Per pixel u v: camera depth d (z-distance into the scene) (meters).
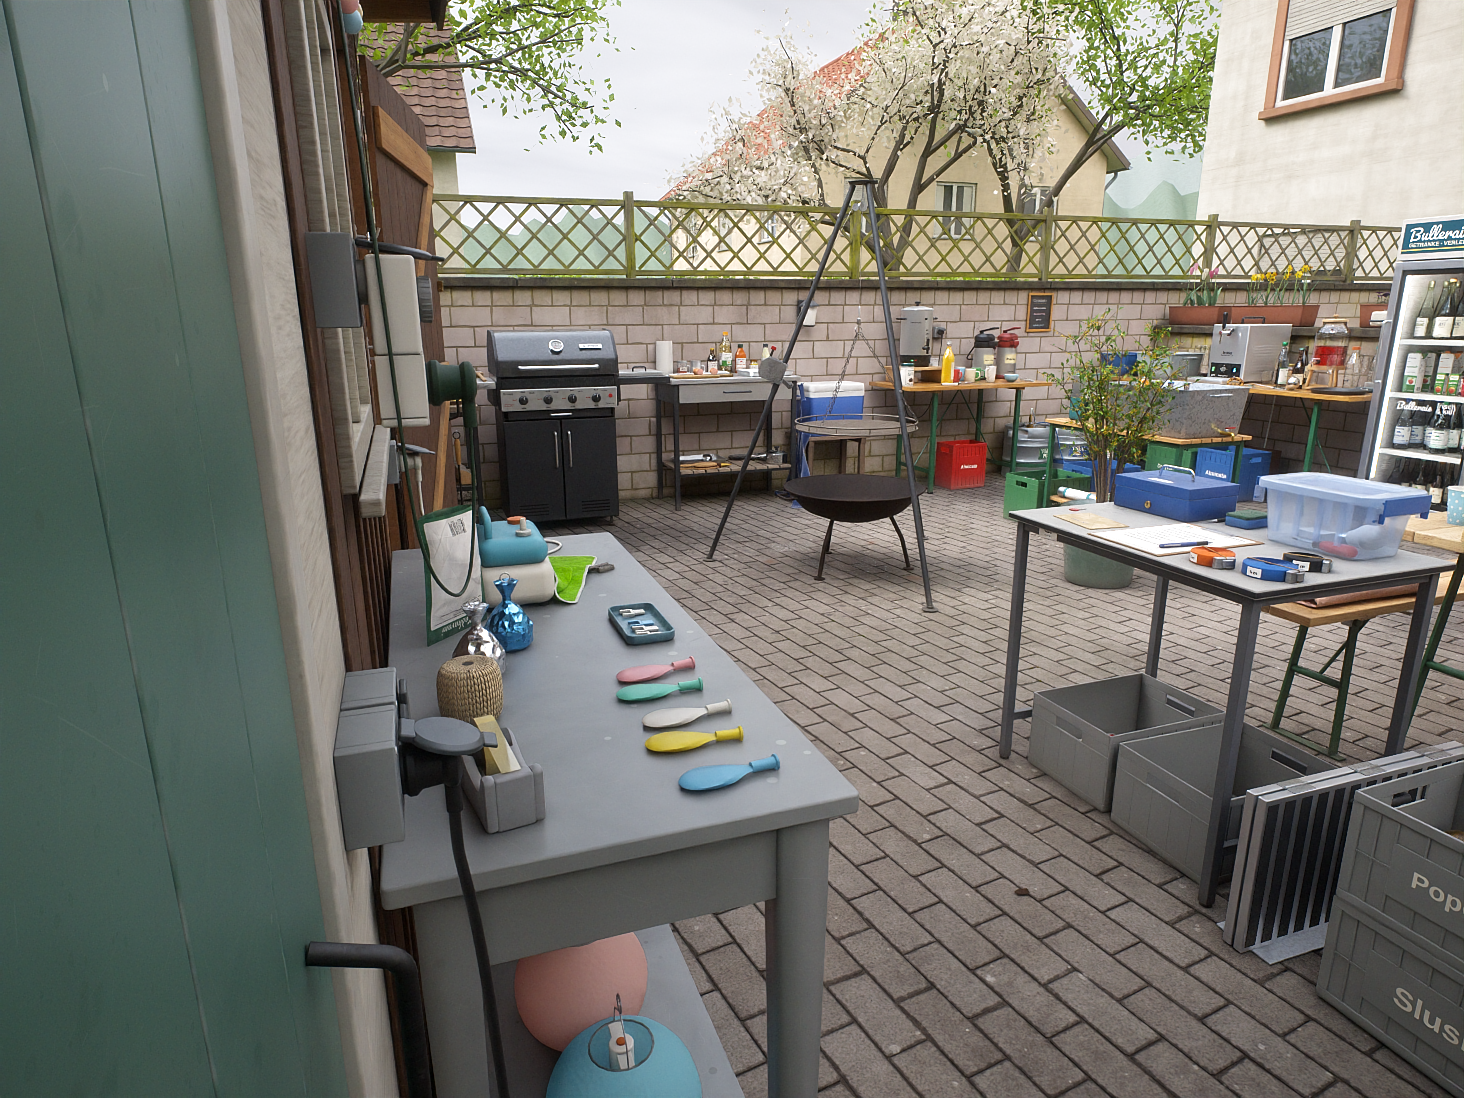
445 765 0.649
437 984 0.823
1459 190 8.799
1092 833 2.242
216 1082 0.274
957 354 6.905
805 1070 1.009
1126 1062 1.559
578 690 1.157
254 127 0.525
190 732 0.282
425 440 3.109
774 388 4.423
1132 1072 1.539
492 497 5.973
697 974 1.773
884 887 2.037
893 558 4.748
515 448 5.164
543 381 5.125
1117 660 3.348
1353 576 1.834
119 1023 0.201
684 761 0.972
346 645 0.736
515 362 5.032
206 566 0.324
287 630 0.481
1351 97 9.590
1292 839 1.780
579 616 1.439
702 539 5.171
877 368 6.701
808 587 4.258
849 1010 1.680
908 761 2.607
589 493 5.377
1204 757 2.347
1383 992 1.577
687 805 0.885
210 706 0.310
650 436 6.238
